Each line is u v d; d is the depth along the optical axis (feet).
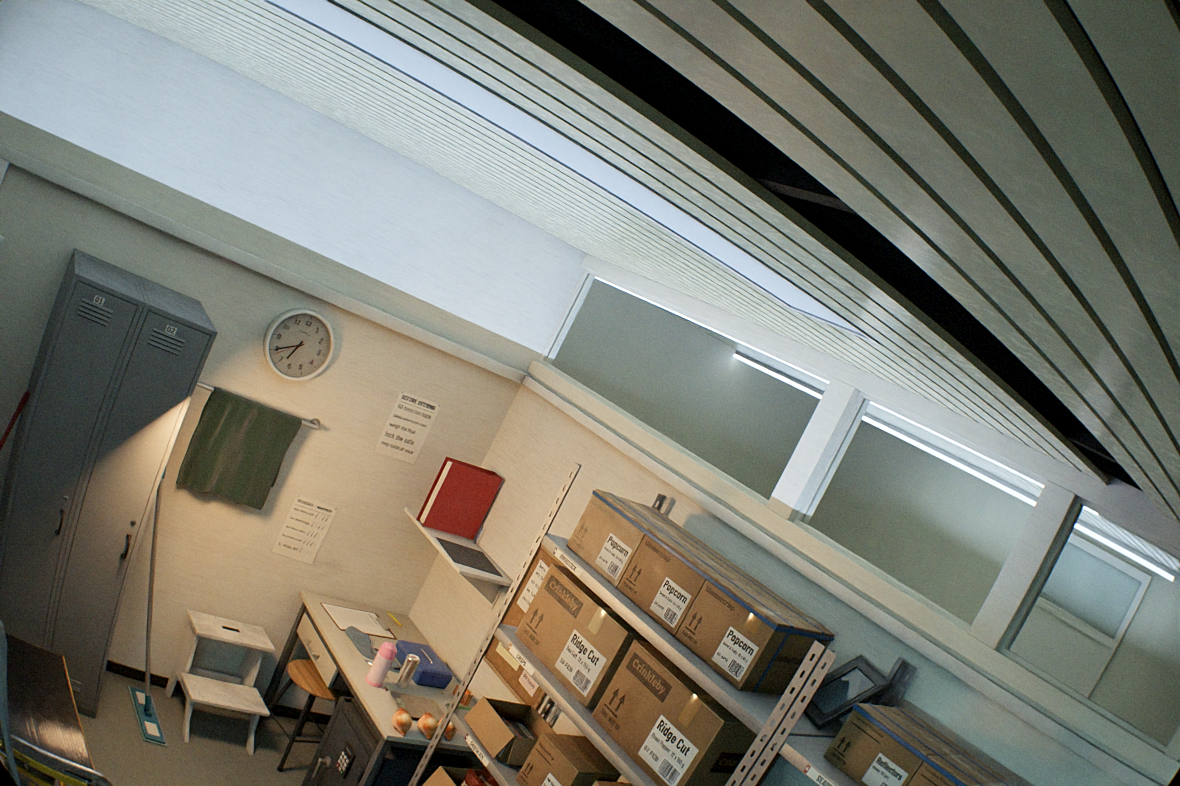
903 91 2.030
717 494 10.807
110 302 9.340
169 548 12.157
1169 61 1.075
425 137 8.476
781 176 3.838
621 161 4.883
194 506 12.199
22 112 9.067
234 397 11.788
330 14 4.375
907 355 6.635
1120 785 5.914
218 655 13.074
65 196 9.880
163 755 10.933
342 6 4.029
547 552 12.628
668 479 11.337
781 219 4.271
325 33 4.931
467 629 13.472
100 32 9.357
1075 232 2.196
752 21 2.070
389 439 13.543
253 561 12.956
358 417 13.174
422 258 12.915
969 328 6.710
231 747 12.244
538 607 10.380
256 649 12.953
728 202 4.531
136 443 10.008
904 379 8.406
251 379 12.123
